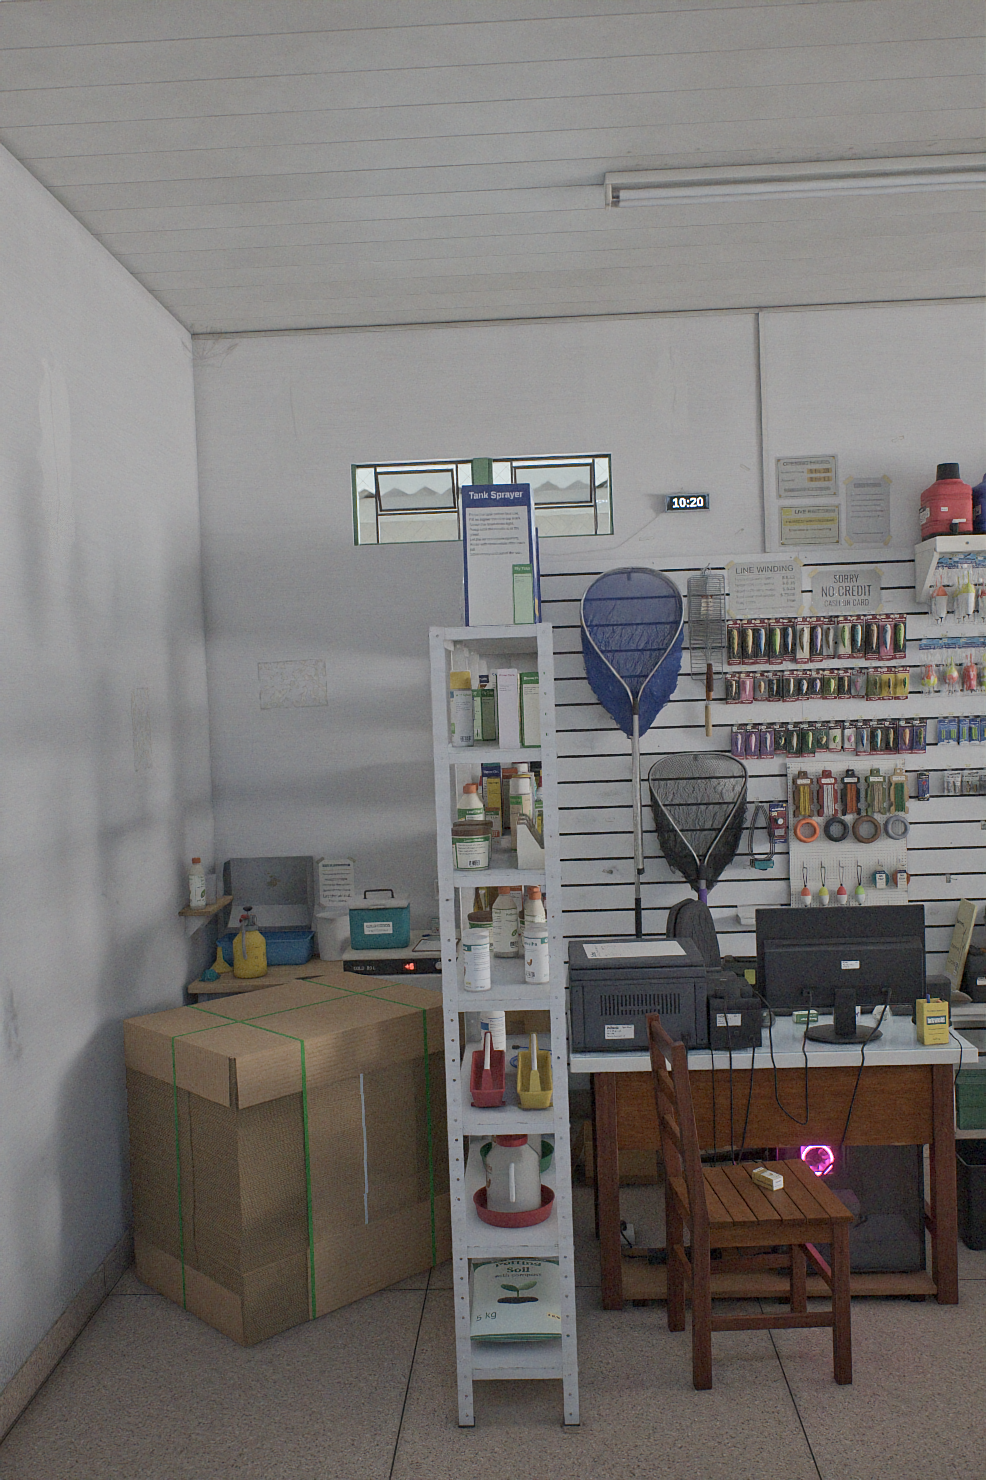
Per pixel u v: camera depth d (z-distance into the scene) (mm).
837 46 3151
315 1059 3781
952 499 5082
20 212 3643
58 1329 3607
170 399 5080
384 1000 4204
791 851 5380
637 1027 3772
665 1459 3034
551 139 3625
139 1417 3294
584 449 5383
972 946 5255
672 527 5382
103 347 4308
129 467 4539
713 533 5377
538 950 3287
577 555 5402
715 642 5269
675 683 5283
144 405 4738
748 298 5198
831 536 5358
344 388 5411
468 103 3385
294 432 5426
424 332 5389
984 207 4277
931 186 3904
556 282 4904
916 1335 3563
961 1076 5250
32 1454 3148
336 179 3851
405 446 5411
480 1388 3373
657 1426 3171
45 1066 3609
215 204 4013
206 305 5031
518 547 3377
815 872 5379
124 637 4420
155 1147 3965
